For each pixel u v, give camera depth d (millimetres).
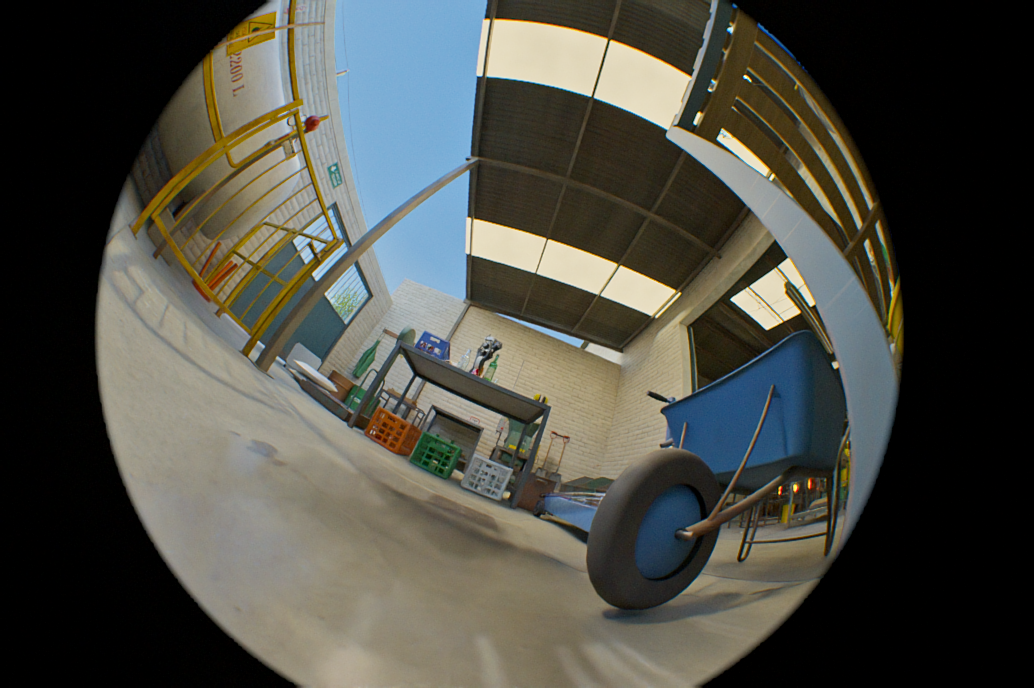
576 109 1859
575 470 3824
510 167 2587
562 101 1820
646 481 305
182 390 153
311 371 1973
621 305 4242
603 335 5169
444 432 3939
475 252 4255
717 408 455
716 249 2469
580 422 4312
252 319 1910
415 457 1721
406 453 1859
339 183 2378
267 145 597
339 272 1405
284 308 2400
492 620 161
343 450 764
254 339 934
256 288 1852
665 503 293
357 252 1500
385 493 565
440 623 129
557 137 2223
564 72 1497
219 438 182
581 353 5115
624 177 2366
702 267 2816
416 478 1066
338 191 2443
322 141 1743
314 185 963
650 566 230
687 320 3208
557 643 117
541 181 2800
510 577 320
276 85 468
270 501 176
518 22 1027
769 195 67
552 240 3570
